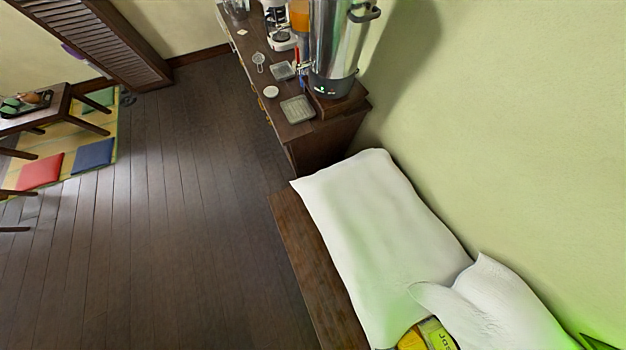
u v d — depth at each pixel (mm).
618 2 222
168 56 2102
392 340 513
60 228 1364
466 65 400
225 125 1807
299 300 1137
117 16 1542
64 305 1143
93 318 1111
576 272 374
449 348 489
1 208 1442
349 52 477
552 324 379
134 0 1600
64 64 1764
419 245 603
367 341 546
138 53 1662
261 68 895
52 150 1692
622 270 313
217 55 2329
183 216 1393
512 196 426
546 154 340
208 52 2248
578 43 259
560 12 262
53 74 1793
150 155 1655
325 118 720
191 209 1417
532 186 382
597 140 280
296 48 482
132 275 1214
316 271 632
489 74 369
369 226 620
